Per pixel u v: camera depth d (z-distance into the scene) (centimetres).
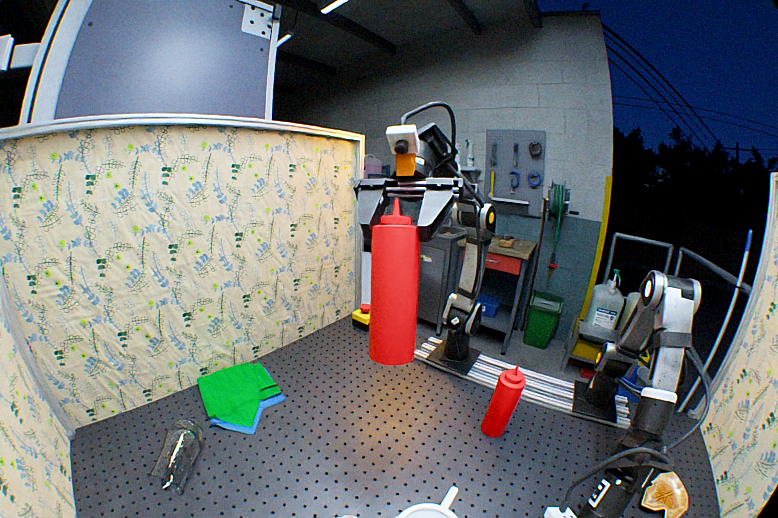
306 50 261.3
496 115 203.3
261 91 72.7
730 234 300.6
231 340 63.0
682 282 21.7
